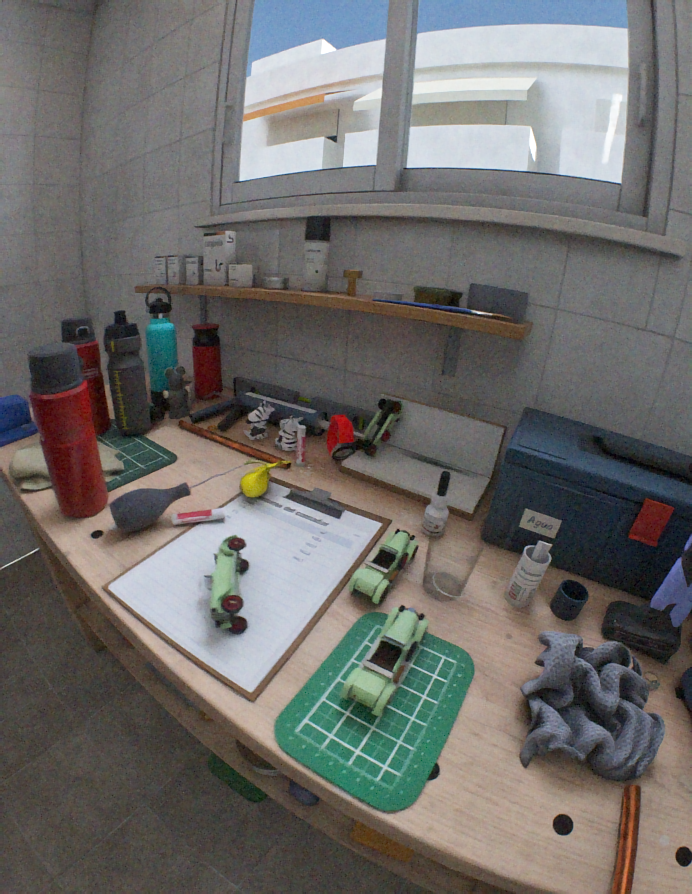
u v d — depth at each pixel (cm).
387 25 48.6
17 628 108.2
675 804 17.0
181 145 83.7
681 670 29.2
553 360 58.7
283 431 71.3
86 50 89.0
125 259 113.4
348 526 51.8
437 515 49.8
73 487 44.9
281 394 88.4
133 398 68.2
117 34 79.9
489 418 68.7
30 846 47.8
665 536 36.0
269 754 25.3
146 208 99.4
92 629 100.6
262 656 32.4
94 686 97.0
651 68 33.1
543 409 62.5
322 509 54.7
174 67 74.7
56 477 43.6
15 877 38.7
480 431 61.8
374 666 28.8
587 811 18.7
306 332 84.2
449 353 68.1
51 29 73.2
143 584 38.4
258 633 34.8
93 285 131.3
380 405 68.1
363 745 25.3
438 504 49.4
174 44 71.6
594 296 51.4
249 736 25.8
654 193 40.4
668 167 37.5
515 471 44.7
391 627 33.1
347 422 66.8
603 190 46.7
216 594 35.3
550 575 44.5
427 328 69.1
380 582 39.3
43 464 53.6
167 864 55.4
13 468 51.5
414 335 71.0
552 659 27.2
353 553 46.8
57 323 131.9
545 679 26.4
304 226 74.6
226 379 104.2
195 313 102.3
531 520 45.5
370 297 66.6
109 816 62.6
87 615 97.2
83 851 52.0
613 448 43.4
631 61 34.2
